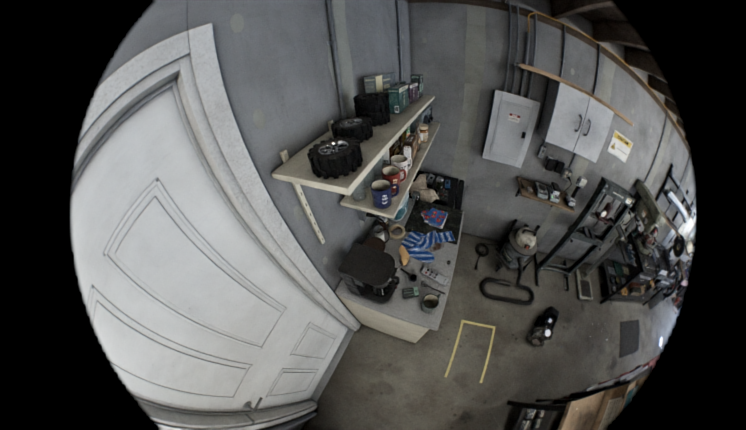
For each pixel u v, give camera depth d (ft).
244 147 1.170
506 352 4.075
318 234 2.428
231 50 0.724
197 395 0.655
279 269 2.218
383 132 1.898
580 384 1.932
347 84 2.167
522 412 1.939
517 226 6.250
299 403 2.844
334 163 1.250
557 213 5.027
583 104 2.142
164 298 0.736
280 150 1.582
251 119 1.182
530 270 5.987
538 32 1.972
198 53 0.487
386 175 2.594
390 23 2.496
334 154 1.265
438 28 3.082
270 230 1.639
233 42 0.695
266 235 1.643
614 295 3.169
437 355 4.464
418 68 4.101
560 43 1.817
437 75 4.060
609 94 1.710
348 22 1.634
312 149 1.353
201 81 0.629
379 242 3.557
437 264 3.590
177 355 0.673
